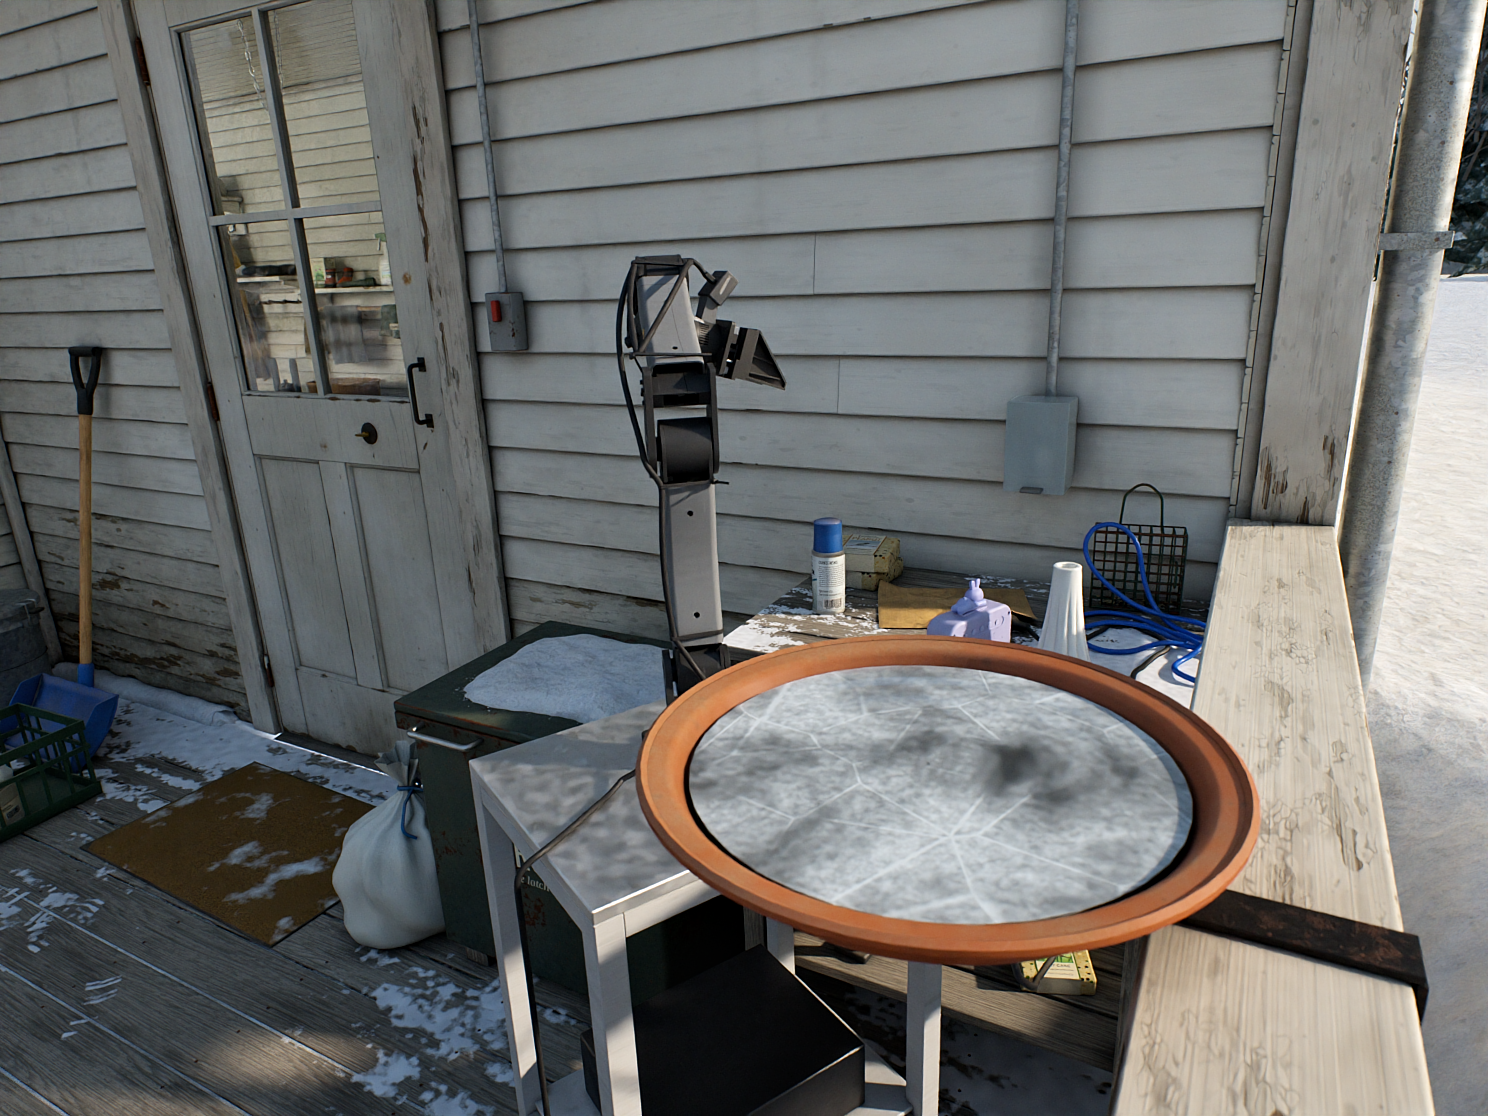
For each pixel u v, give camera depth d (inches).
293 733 113.22
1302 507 54.59
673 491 41.38
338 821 94.31
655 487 77.47
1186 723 26.90
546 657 71.03
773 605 61.34
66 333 112.29
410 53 75.64
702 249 69.55
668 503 41.57
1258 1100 18.37
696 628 43.13
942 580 64.66
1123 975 49.53
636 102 68.44
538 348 78.98
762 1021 51.33
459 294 80.27
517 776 44.56
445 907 73.31
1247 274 53.39
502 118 74.35
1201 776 24.67
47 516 127.03
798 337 67.59
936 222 60.68
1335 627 40.24
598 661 70.33
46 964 76.67
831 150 62.71
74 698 113.17
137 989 73.51
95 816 98.10
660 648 72.28
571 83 70.79
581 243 73.99
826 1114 49.11
